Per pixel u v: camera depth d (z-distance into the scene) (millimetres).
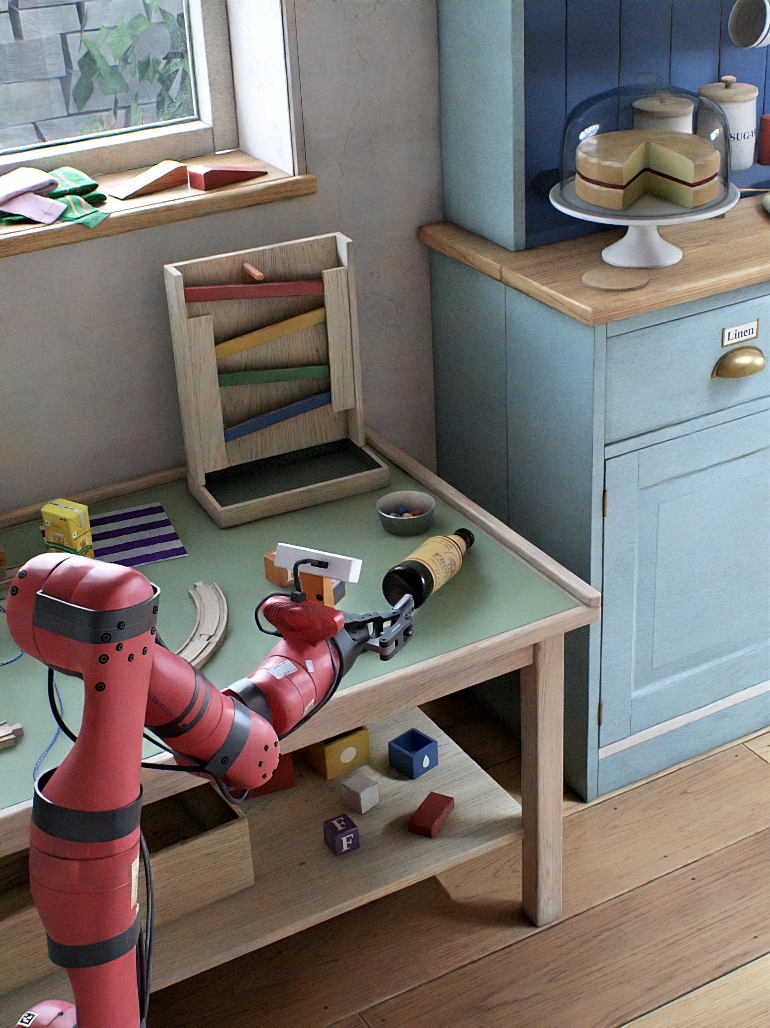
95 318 2333
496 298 2420
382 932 2359
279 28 2306
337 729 2008
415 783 2403
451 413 2652
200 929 2142
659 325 2269
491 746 2757
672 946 2302
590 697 2506
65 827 1275
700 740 2687
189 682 1404
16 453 2356
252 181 2380
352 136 2422
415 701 2055
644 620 2505
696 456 2409
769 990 2216
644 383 2295
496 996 2232
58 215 2252
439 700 2889
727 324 2330
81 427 2392
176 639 2065
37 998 2041
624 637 2489
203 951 2104
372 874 2224
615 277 2258
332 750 2401
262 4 2335
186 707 1402
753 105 2603
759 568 2587
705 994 2216
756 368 2358
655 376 2300
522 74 2277
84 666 1235
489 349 2481
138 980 1396
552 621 2061
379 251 2528
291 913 2161
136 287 2345
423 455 2738
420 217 2540
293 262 2344
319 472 2465
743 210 2528
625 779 2630
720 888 2407
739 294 2319
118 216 2263
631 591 2456
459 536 2196
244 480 2453
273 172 2419
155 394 2432
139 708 1284
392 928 2365
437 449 2734
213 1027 2206
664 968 2264
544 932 2342
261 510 2346
